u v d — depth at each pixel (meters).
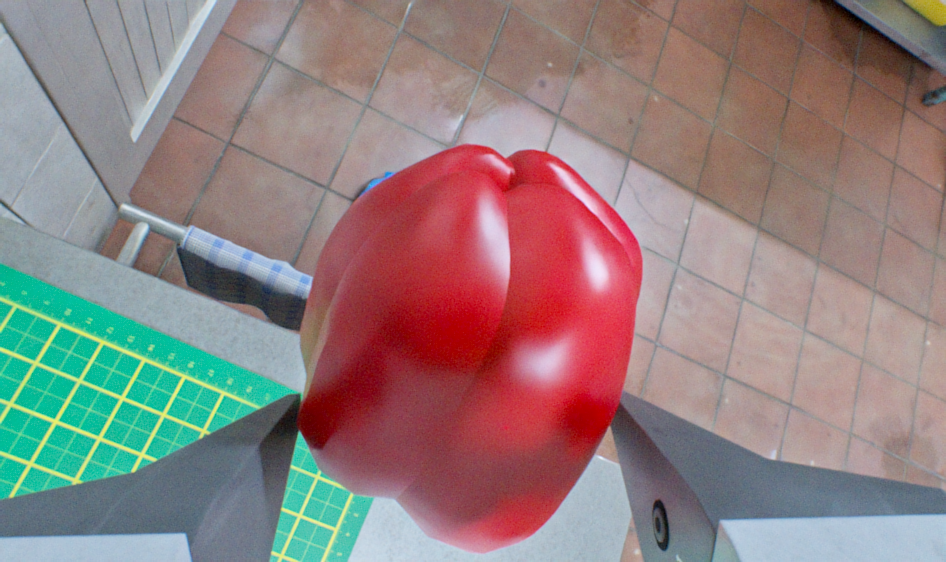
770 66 1.753
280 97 1.276
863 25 1.917
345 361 0.116
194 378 0.404
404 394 0.113
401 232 0.115
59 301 0.386
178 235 0.506
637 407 0.134
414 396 0.114
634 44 1.604
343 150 1.304
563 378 0.114
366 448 0.125
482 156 0.128
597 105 1.534
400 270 0.112
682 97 1.628
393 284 0.111
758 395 1.545
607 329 0.116
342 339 0.116
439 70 1.406
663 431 0.120
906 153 1.879
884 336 1.721
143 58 0.967
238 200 1.214
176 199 1.177
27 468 0.367
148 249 1.146
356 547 0.421
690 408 1.475
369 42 1.361
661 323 1.490
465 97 1.416
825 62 1.828
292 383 0.426
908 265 1.799
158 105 1.087
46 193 0.811
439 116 1.387
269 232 1.223
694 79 1.652
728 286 1.572
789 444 1.552
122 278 0.402
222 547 0.097
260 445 0.116
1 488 0.361
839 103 1.819
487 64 1.451
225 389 0.409
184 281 1.157
